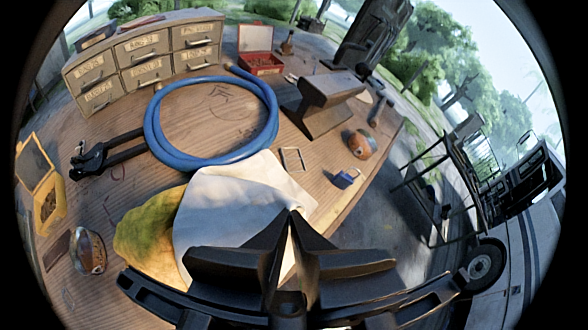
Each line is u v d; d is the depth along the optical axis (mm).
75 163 99
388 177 1589
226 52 403
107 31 98
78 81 89
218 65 354
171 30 196
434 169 2227
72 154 107
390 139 425
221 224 132
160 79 265
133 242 94
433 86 4398
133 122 198
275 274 69
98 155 129
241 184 151
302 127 302
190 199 137
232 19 3096
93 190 115
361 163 321
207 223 131
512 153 5388
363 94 508
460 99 6917
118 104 199
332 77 286
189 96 270
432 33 4737
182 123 235
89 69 100
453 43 3961
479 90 4789
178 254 111
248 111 296
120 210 129
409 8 721
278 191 130
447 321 586
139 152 173
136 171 166
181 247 115
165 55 231
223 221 133
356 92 309
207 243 124
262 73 371
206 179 150
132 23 139
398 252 1115
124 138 166
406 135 2378
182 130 228
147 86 247
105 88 158
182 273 108
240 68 371
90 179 118
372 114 465
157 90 227
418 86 4609
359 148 308
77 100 106
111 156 143
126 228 102
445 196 1947
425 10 3498
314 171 270
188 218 128
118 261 94
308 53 585
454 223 1684
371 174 315
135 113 207
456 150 944
